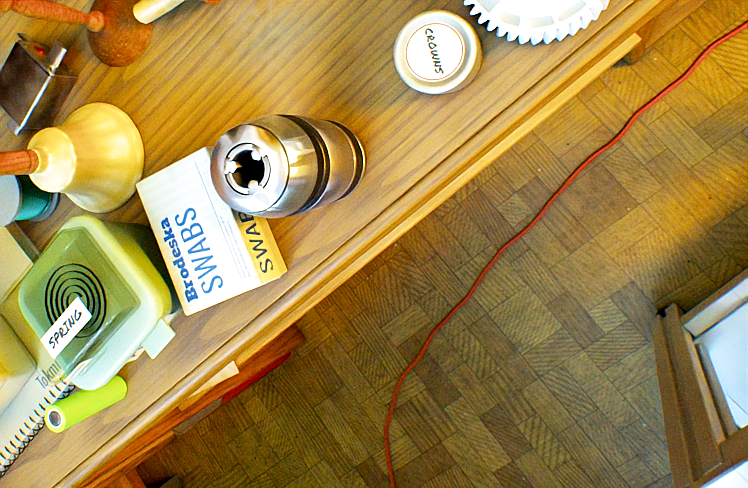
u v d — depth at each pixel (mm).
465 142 410
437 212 1096
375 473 1154
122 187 508
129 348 438
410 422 1125
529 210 1035
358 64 436
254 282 425
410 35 394
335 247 446
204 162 439
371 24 431
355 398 1166
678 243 951
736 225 921
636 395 979
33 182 530
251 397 1254
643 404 975
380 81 430
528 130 678
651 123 961
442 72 387
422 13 391
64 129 483
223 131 480
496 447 1066
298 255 458
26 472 573
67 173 473
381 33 429
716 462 487
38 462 566
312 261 453
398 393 1132
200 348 494
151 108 507
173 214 450
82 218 453
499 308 1058
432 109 416
